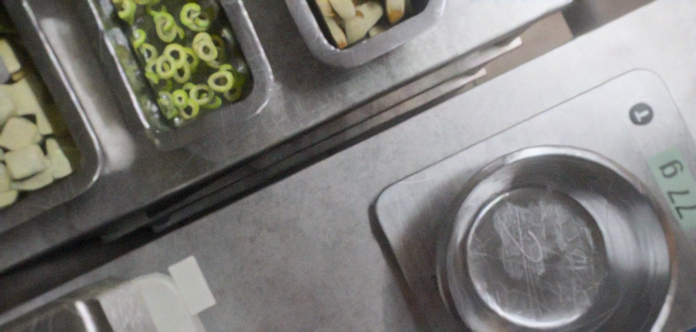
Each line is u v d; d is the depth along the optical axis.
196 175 0.621
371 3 0.602
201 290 0.506
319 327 0.616
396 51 0.627
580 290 0.599
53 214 0.619
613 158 0.607
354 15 0.587
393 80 0.626
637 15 0.630
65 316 0.111
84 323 0.112
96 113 0.623
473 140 0.624
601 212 0.592
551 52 0.628
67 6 0.626
